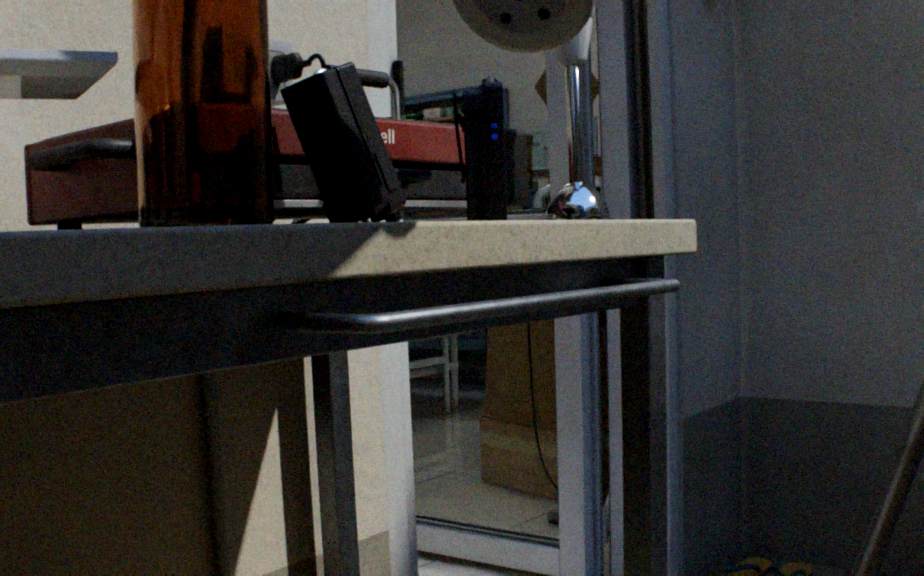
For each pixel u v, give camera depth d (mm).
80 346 507
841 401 2381
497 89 802
